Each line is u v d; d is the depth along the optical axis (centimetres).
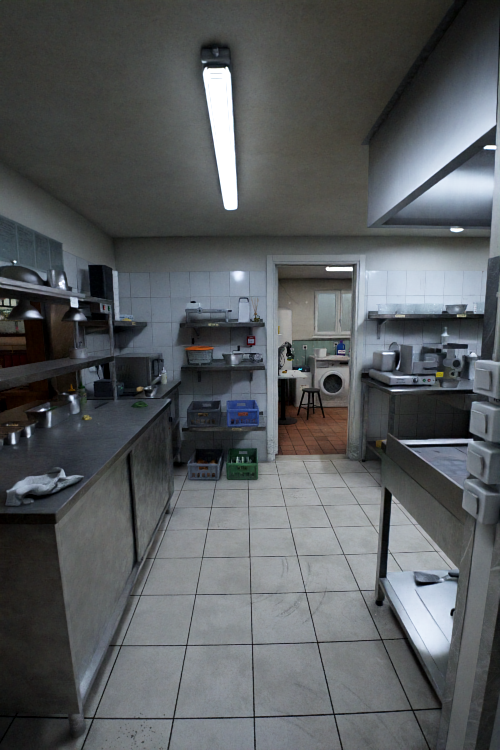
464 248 333.2
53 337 246.6
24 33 95.5
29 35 96.4
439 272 336.2
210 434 356.3
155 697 126.5
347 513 256.6
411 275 336.2
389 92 124.6
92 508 128.6
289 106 133.3
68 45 100.8
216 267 332.3
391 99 128.0
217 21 94.1
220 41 101.2
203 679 133.6
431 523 116.9
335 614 164.8
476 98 84.2
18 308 160.6
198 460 333.3
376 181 151.6
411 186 119.9
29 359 257.8
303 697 126.2
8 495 100.8
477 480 85.7
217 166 184.2
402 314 311.7
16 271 150.5
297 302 629.1
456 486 102.8
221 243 329.2
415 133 115.7
